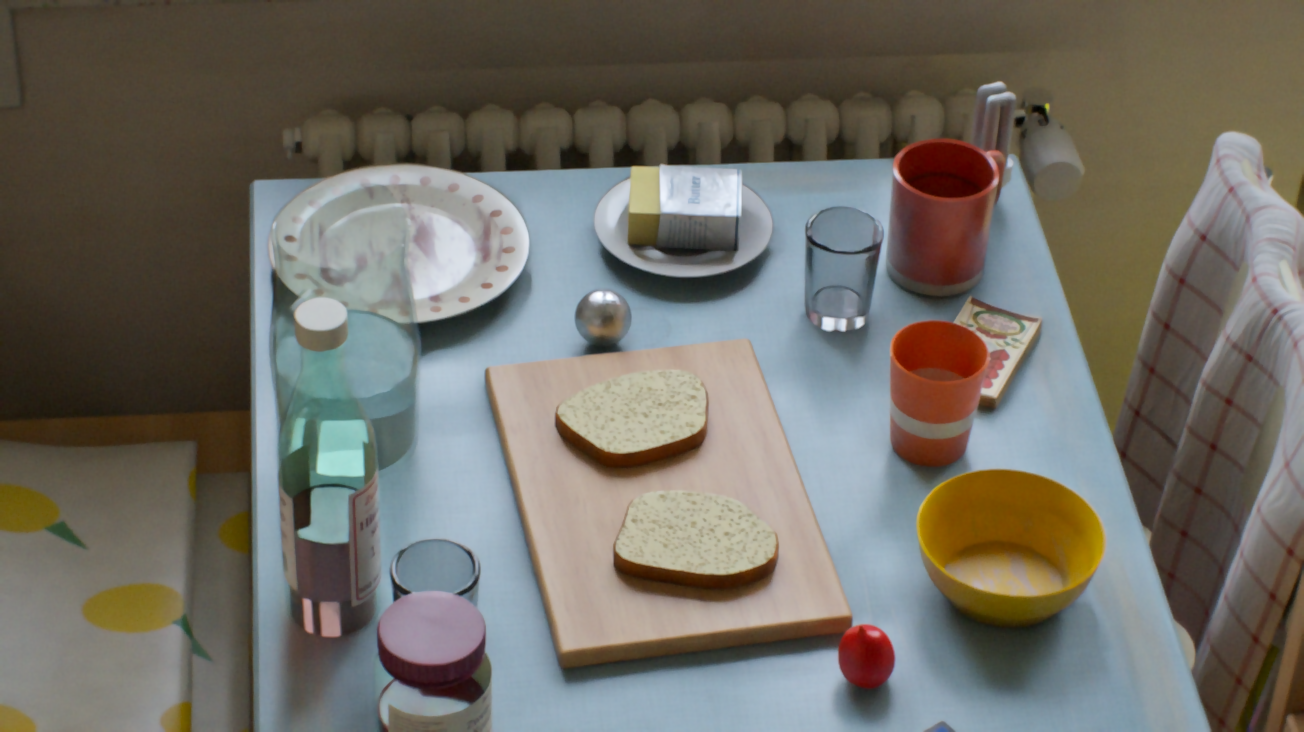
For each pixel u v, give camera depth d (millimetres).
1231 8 2617
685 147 2563
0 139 2566
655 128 2533
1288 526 2121
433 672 1858
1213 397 2253
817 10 2572
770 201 2410
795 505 2112
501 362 2245
